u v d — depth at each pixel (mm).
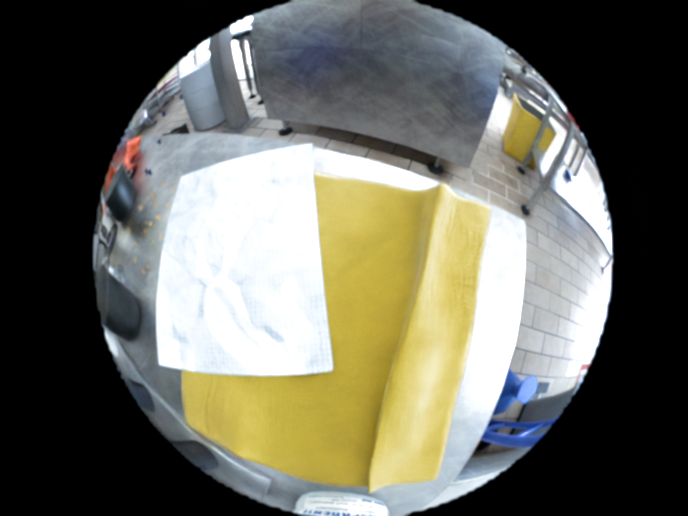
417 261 246
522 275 251
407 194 291
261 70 1048
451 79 815
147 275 249
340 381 211
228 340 223
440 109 997
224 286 246
